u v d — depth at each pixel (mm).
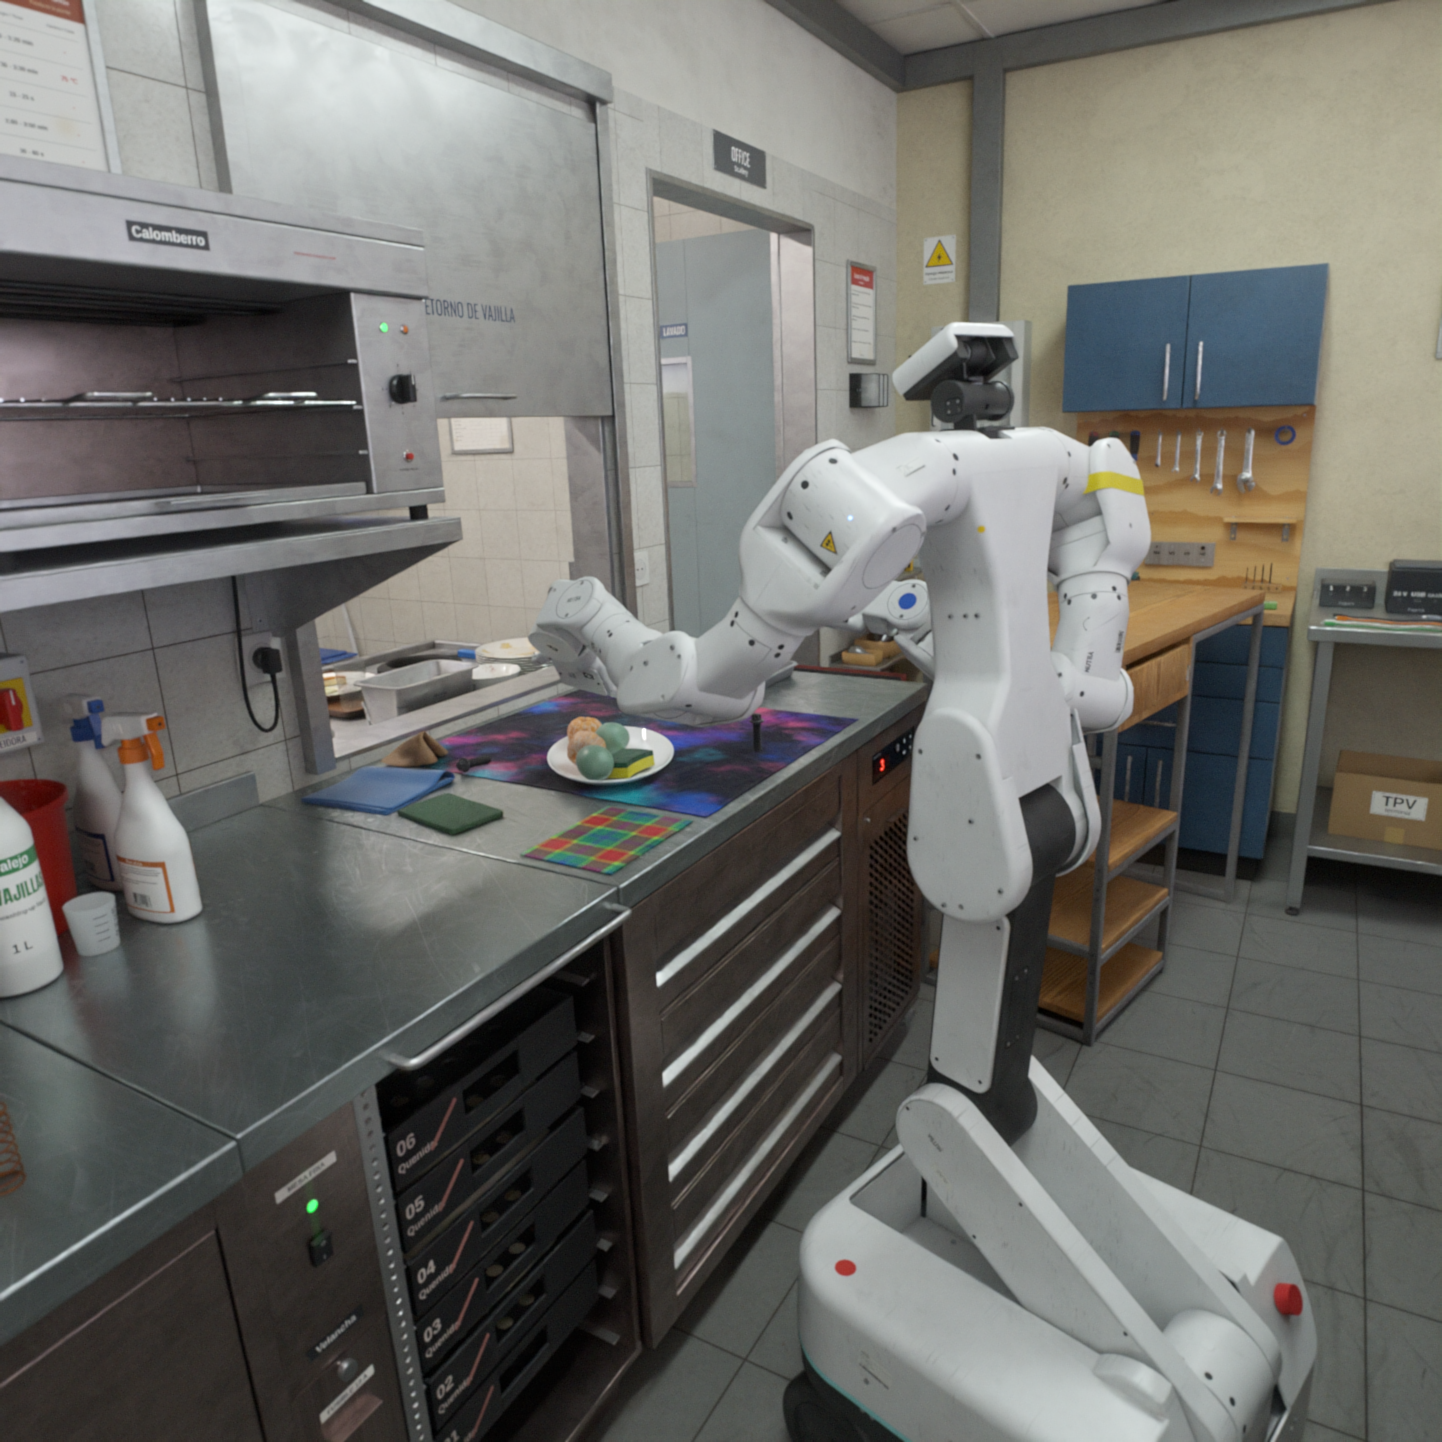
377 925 1269
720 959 1649
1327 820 3239
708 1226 1697
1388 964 2820
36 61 1303
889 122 3666
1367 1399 1572
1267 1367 1256
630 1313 1551
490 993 1156
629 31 2350
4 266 979
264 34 1552
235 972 1166
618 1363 1545
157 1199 820
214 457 1440
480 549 4312
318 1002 1097
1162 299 3183
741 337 3444
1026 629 1211
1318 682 2920
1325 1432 1523
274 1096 940
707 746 1934
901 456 1082
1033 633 1223
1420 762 3170
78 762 1369
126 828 1272
